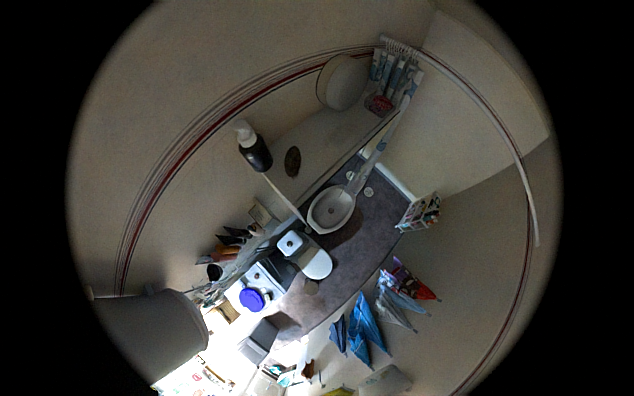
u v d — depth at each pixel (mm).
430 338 366
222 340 1402
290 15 126
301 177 391
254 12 88
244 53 155
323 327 1452
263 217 561
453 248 809
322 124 450
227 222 529
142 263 194
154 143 135
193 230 373
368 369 446
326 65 302
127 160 93
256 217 562
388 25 241
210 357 1142
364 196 2263
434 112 919
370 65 429
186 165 231
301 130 442
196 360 910
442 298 559
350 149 424
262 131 358
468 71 347
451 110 746
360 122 454
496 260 304
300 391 619
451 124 839
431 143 1191
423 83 792
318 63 288
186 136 191
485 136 563
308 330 1596
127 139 77
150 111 95
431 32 327
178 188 243
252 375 945
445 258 830
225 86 186
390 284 1178
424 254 1161
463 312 314
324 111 471
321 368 686
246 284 1111
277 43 176
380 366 417
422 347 349
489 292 229
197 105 169
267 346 1092
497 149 492
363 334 843
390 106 455
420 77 313
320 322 1636
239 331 1529
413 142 1399
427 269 954
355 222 2136
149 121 104
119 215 100
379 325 850
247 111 272
